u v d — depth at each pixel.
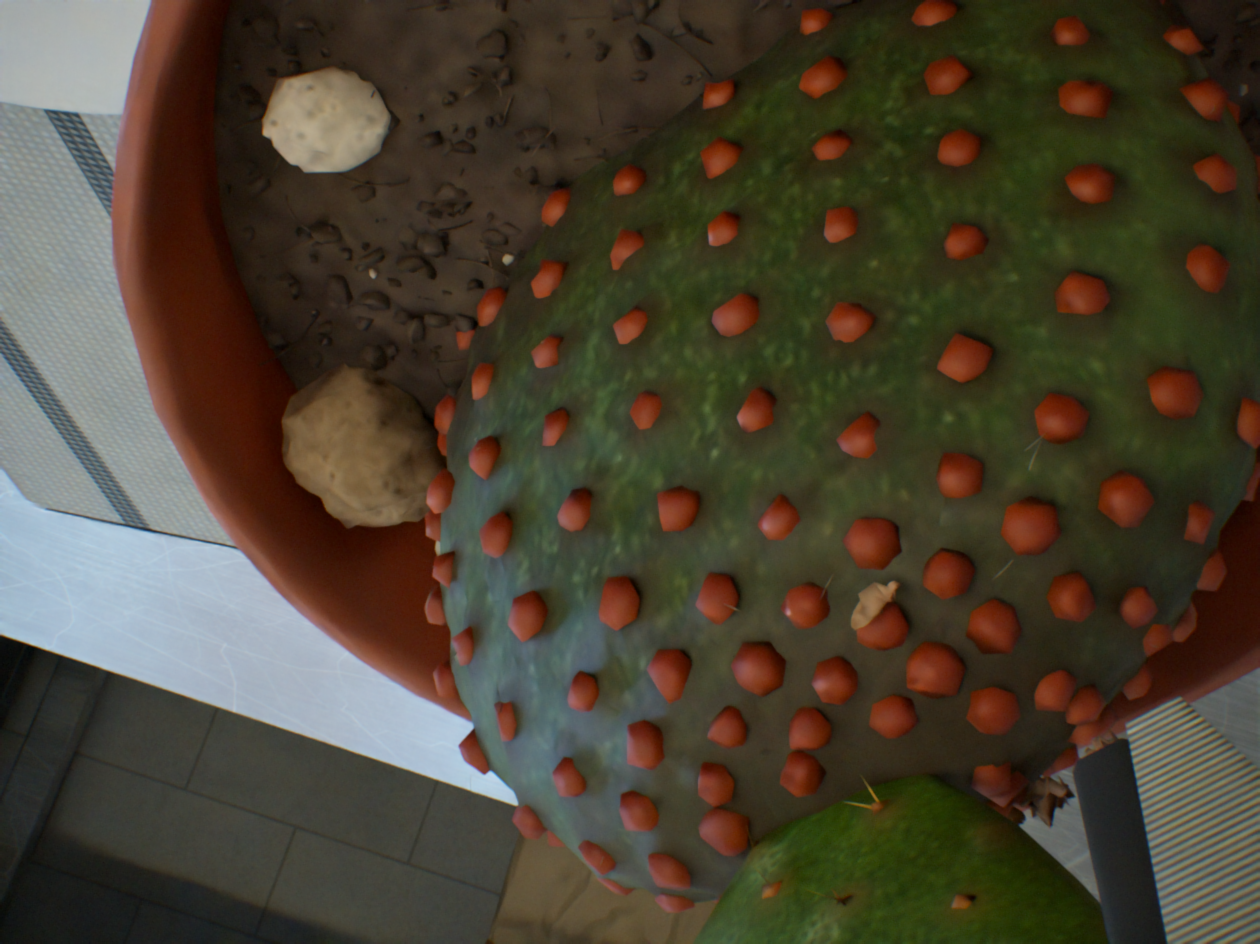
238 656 0.495
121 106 0.246
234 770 2.396
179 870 2.356
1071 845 0.451
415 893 2.365
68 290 0.358
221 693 0.516
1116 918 0.072
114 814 2.371
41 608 0.505
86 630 0.508
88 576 0.482
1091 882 0.463
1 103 0.320
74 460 0.408
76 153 0.325
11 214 0.344
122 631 0.502
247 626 0.480
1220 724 0.393
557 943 1.995
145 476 0.405
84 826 2.364
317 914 2.350
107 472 0.408
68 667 2.344
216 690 0.515
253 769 2.398
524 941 1.997
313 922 2.347
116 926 2.331
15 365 0.384
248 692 0.510
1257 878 0.068
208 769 2.394
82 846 2.357
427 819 2.393
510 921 1.997
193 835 2.369
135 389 0.379
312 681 0.494
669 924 1.984
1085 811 0.077
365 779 2.403
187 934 2.334
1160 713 0.078
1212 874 0.070
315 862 2.369
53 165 0.329
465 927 2.356
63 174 0.330
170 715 2.411
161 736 2.403
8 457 0.415
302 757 2.406
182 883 2.351
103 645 0.512
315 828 2.381
